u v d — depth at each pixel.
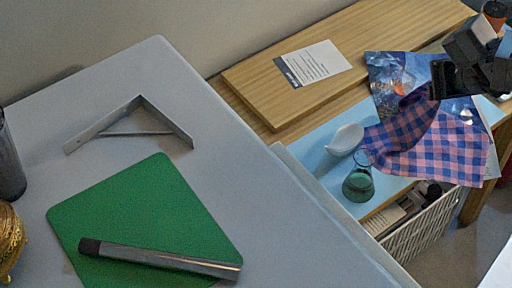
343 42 1.390
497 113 1.275
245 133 0.939
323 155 1.212
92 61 1.123
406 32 1.410
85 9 1.038
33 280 0.789
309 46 1.382
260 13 1.328
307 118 1.273
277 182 0.882
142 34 1.157
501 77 0.879
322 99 1.282
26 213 0.853
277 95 1.290
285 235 0.827
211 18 1.244
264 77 1.323
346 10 1.460
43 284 0.785
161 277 0.787
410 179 1.173
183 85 1.004
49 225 0.841
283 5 1.358
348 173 1.184
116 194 0.868
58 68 1.084
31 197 0.870
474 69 0.921
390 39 1.395
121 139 0.935
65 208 0.854
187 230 0.831
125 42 1.143
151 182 0.881
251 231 0.832
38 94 0.996
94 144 0.929
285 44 1.388
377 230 1.555
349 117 1.273
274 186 0.877
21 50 1.010
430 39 1.401
